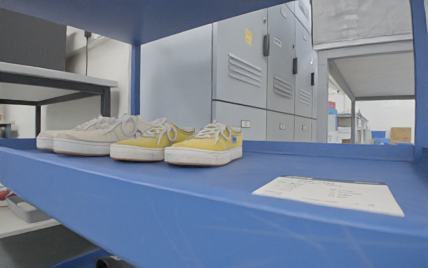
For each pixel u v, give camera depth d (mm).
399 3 707
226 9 599
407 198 182
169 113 892
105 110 984
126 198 107
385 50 760
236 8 593
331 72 1070
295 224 64
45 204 164
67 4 550
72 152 444
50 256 997
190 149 326
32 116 1681
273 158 478
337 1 820
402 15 705
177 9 600
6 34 910
